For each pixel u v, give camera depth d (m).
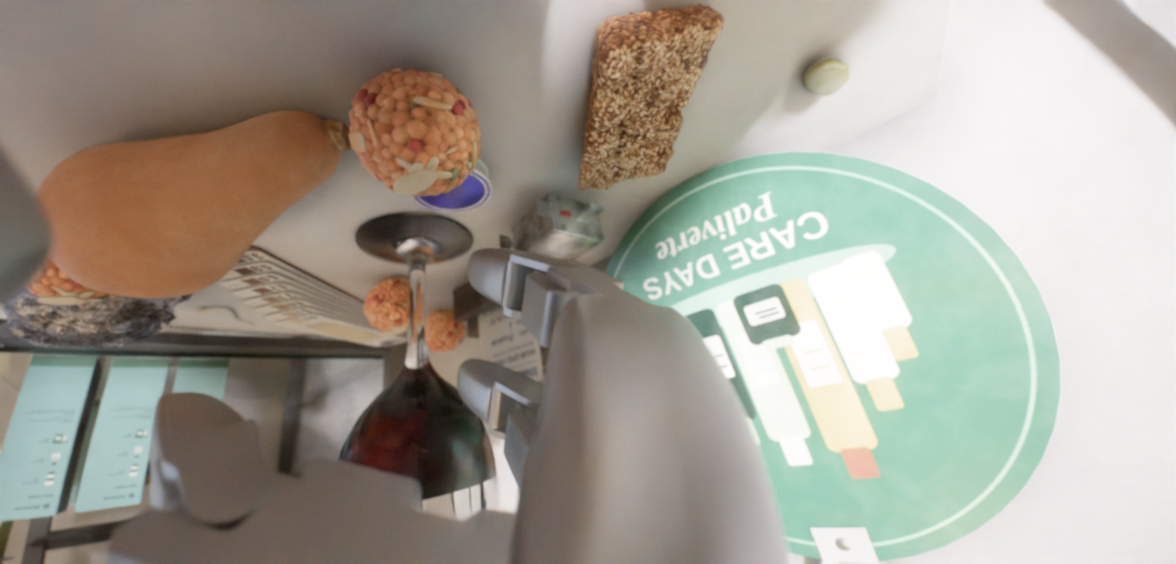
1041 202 0.182
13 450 0.296
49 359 0.336
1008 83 0.199
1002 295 0.158
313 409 0.907
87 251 0.115
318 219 0.218
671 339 0.071
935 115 0.221
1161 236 0.148
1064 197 0.176
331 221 0.223
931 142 0.221
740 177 0.227
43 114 0.122
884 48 0.167
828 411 0.203
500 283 0.146
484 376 0.160
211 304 0.299
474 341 0.510
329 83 0.139
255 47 0.120
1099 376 0.156
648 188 0.252
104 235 0.116
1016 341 0.155
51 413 0.324
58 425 0.324
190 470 0.056
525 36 0.136
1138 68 0.161
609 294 0.103
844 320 0.197
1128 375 0.149
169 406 0.071
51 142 0.134
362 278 0.305
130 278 0.125
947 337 0.171
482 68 0.145
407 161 0.125
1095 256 0.164
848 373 0.197
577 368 0.062
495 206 0.240
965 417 0.167
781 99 0.190
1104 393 0.154
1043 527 0.158
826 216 0.201
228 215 0.135
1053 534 0.155
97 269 0.119
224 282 0.252
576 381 0.059
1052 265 0.175
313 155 0.140
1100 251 0.163
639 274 0.273
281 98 0.140
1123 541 0.138
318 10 0.114
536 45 0.140
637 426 0.051
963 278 0.166
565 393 0.058
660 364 0.062
